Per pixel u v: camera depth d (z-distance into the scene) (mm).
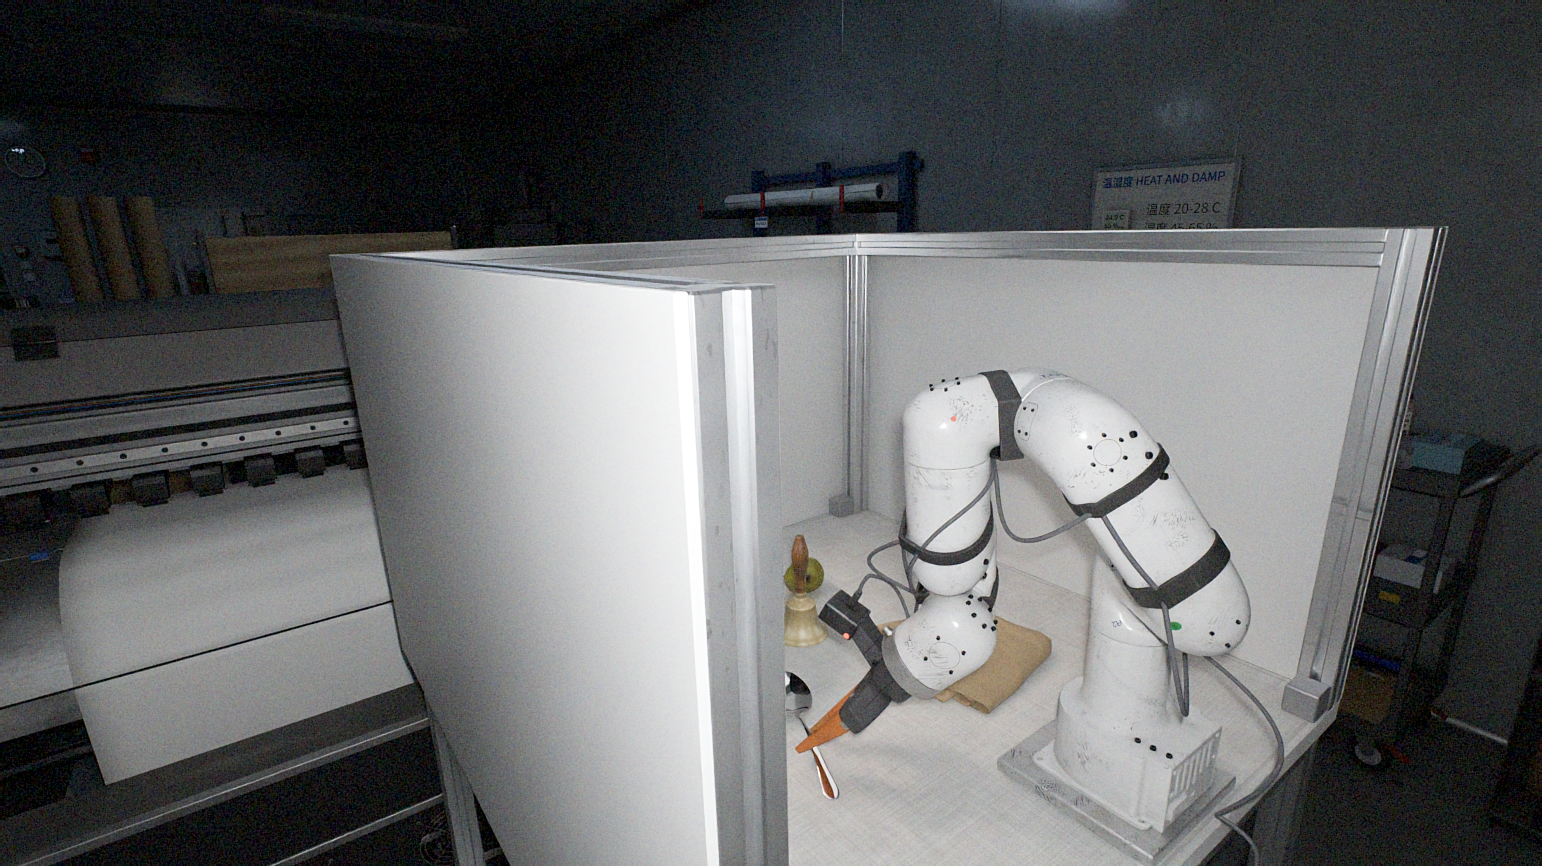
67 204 2674
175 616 1183
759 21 4249
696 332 266
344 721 1215
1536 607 2017
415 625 952
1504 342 1972
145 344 1168
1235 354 960
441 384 573
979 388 664
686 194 5260
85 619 1134
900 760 854
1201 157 2491
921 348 1391
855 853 730
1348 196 2187
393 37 5361
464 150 9574
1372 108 2105
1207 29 2407
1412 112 2038
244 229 8391
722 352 275
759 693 326
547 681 488
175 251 8294
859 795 804
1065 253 1080
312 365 1278
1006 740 882
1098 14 2682
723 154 4792
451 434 578
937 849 732
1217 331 972
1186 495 586
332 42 5450
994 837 744
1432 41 1979
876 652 789
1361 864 1755
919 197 3522
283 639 1255
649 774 367
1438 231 759
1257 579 990
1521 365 1954
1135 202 2684
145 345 1167
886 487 1541
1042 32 2868
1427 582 1836
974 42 3123
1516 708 2090
